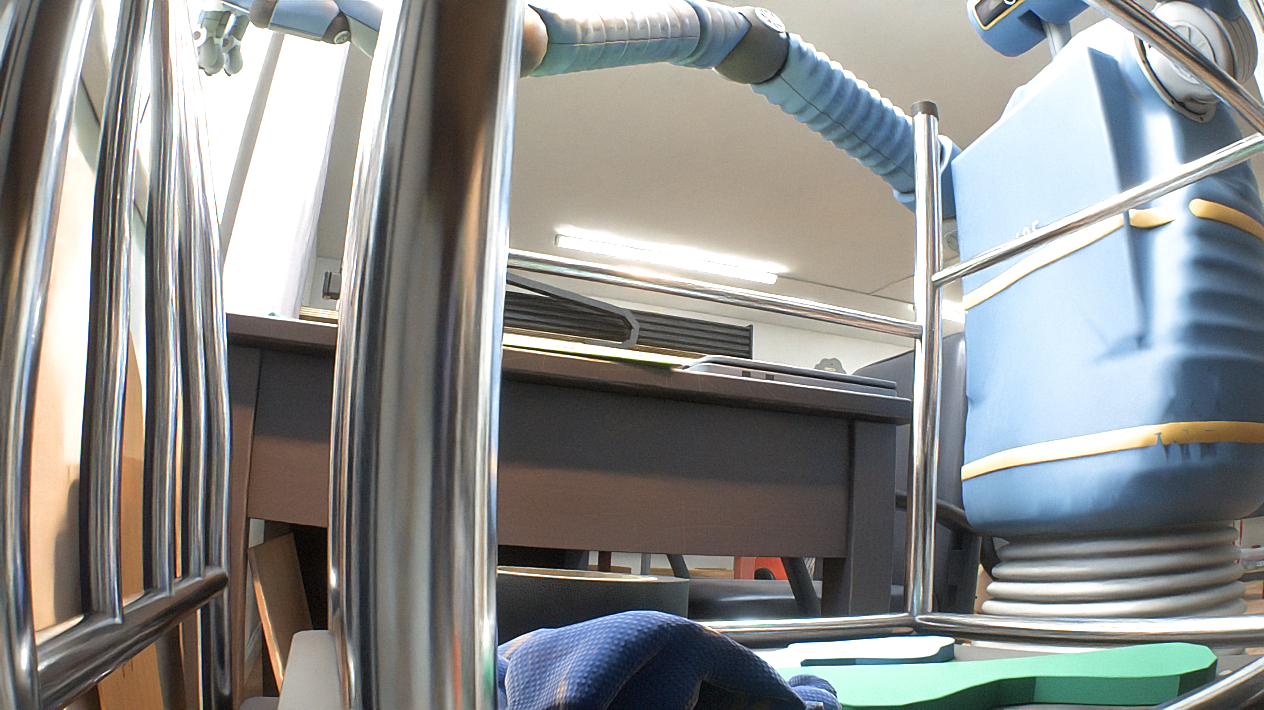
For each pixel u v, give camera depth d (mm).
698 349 2178
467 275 110
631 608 321
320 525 609
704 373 716
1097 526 699
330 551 414
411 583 99
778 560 2386
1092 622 391
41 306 115
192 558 344
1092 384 729
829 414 777
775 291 5925
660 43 895
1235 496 630
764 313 6485
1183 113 693
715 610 1158
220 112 1398
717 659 174
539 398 691
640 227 4881
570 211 4690
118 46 204
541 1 768
